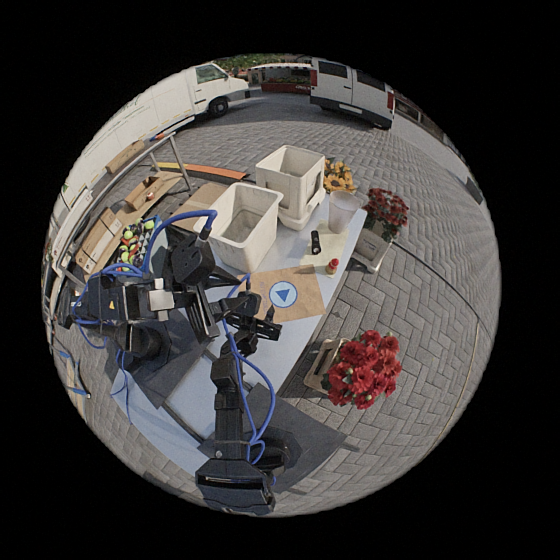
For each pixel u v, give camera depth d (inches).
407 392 35.04
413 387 35.40
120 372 22.71
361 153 81.07
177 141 108.42
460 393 27.23
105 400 35.49
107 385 38.35
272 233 27.87
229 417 9.48
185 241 8.07
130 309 7.90
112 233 51.16
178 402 21.28
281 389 39.71
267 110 129.16
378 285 48.53
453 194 73.06
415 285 47.59
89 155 40.63
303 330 25.05
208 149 89.05
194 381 22.70
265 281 28.22
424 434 25.63
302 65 123.19
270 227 25.78
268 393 20.96
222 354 14.43
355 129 103.58
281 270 28.77
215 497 3.65
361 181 68.28
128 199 58.35
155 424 19.25
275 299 27.01
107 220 46.14
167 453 16.79
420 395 33.55
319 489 24.17
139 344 20.48
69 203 47.97
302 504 20.26
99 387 37.28
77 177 42.43
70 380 28.17
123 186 87.98
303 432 18.38
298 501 21.64
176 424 19.67
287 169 32.28
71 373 30.10
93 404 32.84
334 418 35.43
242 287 28.01
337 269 28.42
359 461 27.82
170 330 24.80
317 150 80.51
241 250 21.69
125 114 41.84
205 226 7.00
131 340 18.91
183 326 24.99
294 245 30.57
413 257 51.70
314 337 44.32
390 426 31.49
